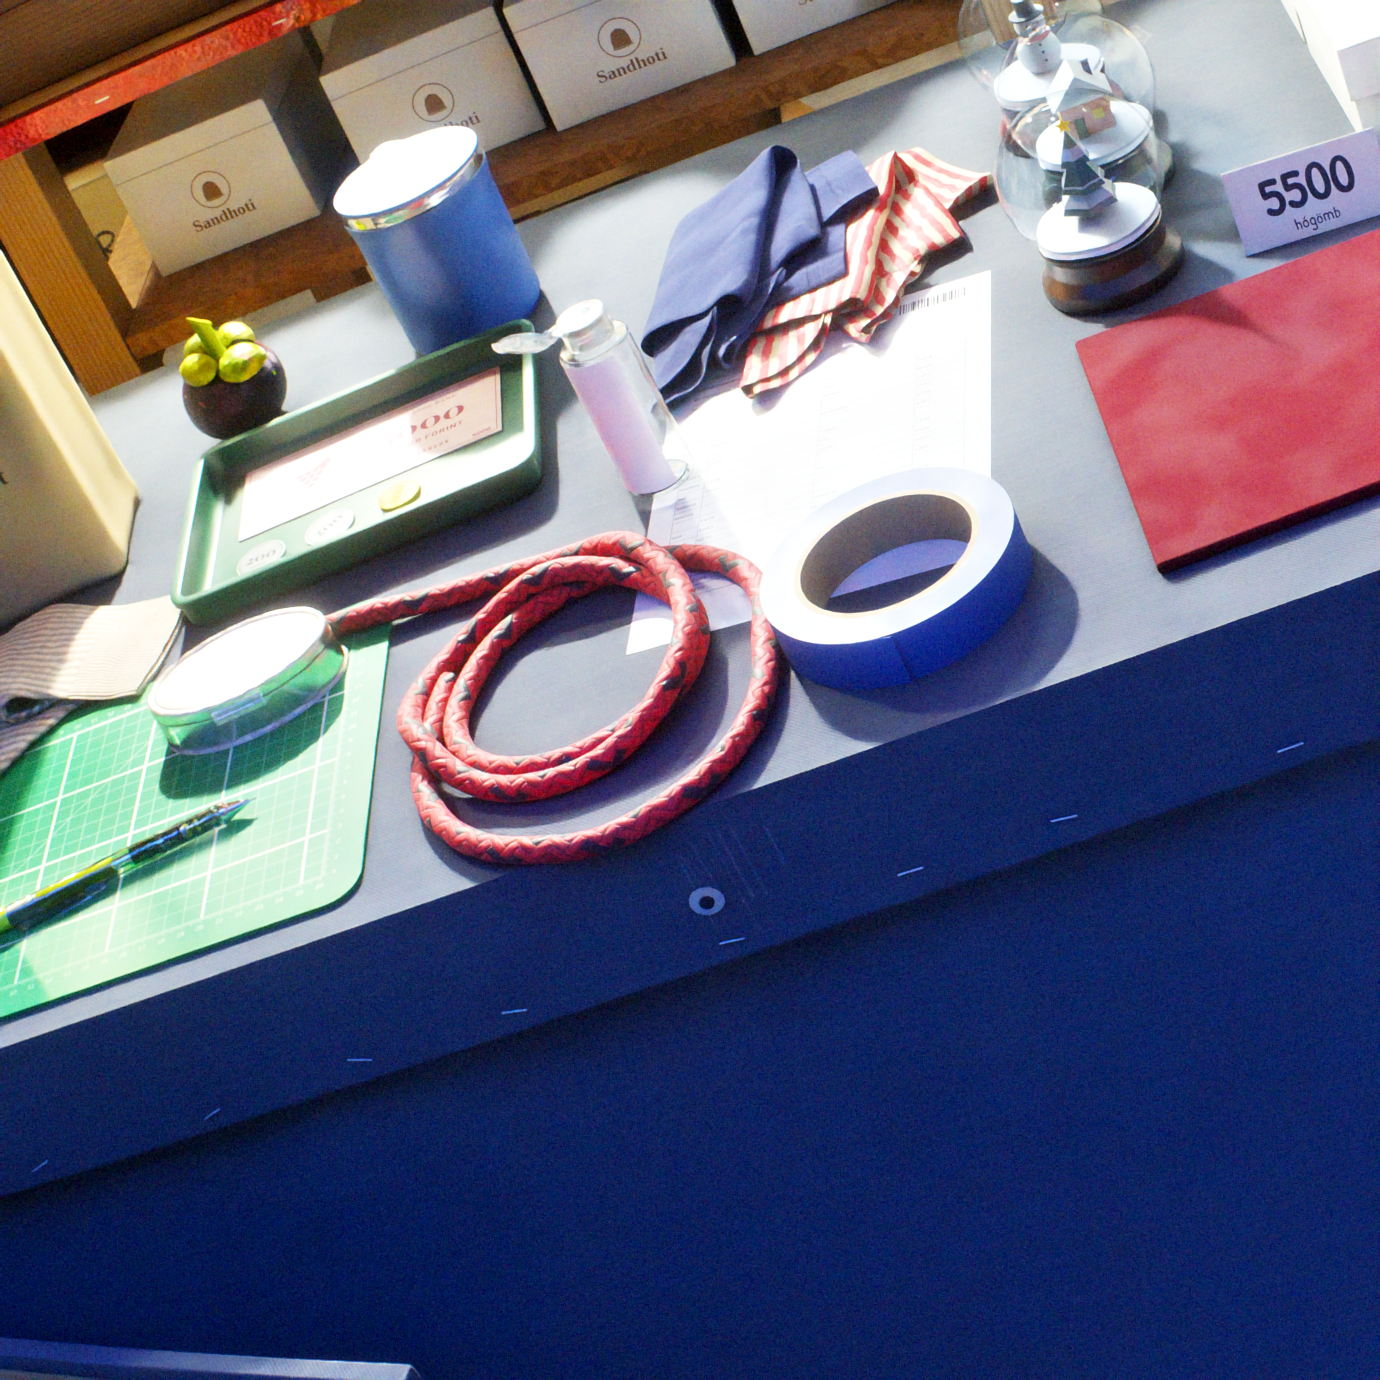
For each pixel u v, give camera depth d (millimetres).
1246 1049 1159
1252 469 1070
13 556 1290
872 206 1327
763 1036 1107
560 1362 1193
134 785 1141
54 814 1143
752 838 1022
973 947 1094
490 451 1281
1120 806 1046
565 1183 1136
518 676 1120
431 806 1043
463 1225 1133
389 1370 932
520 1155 1120
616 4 1652
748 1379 1236
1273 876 1100
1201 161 1306
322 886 1037
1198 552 1038
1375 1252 1248
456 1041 1056
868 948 1086
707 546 1136
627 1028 1090
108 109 1528
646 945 1044
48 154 1619
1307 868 1100
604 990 1054
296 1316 1159
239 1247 1127
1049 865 1076
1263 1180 1213
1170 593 1030
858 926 1078
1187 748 1035
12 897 1099
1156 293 1216
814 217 1315
